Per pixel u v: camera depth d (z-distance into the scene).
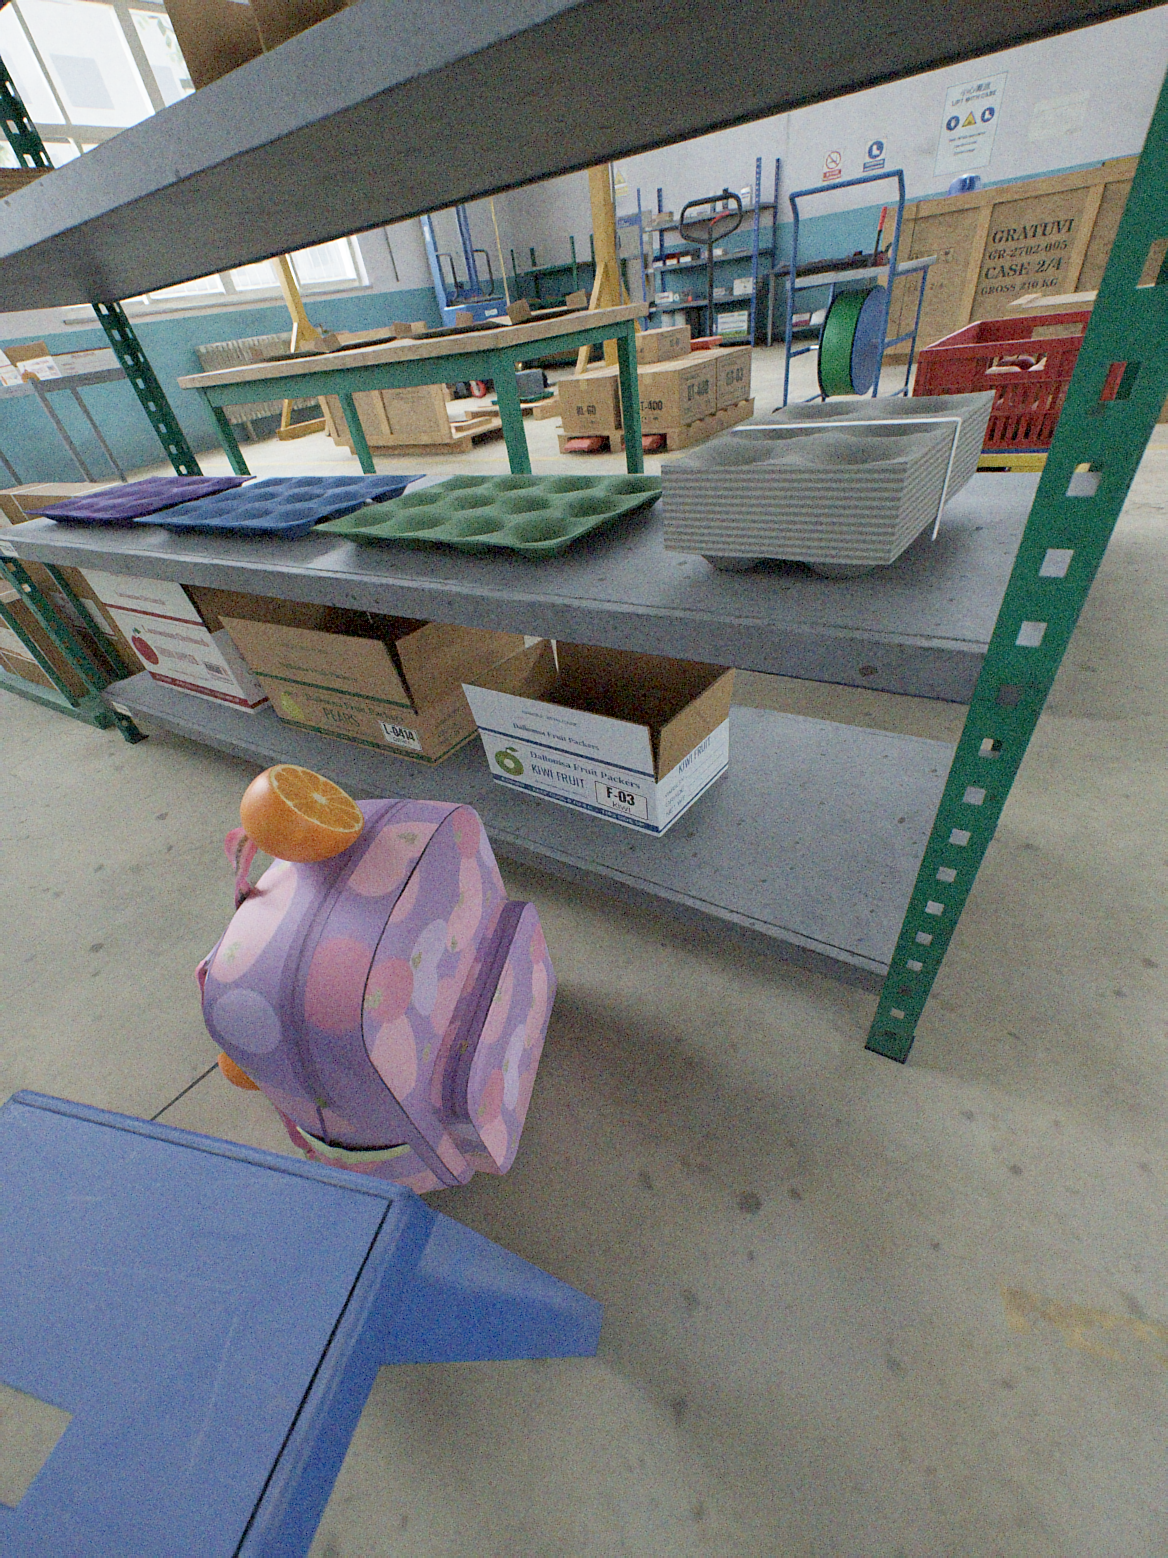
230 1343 0.295
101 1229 0.341
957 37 0.542
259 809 0.539
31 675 2.019
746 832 0.918
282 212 0.789
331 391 2.181
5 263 0.817
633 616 0.590
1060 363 1.415
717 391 3.945
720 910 0.813
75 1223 0.346
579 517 0.815
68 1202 0.355
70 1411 0.283
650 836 0.938
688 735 0.885
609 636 0.619
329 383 2.164
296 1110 0.596
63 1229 0.344
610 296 4.870
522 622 0.670
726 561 0.614
